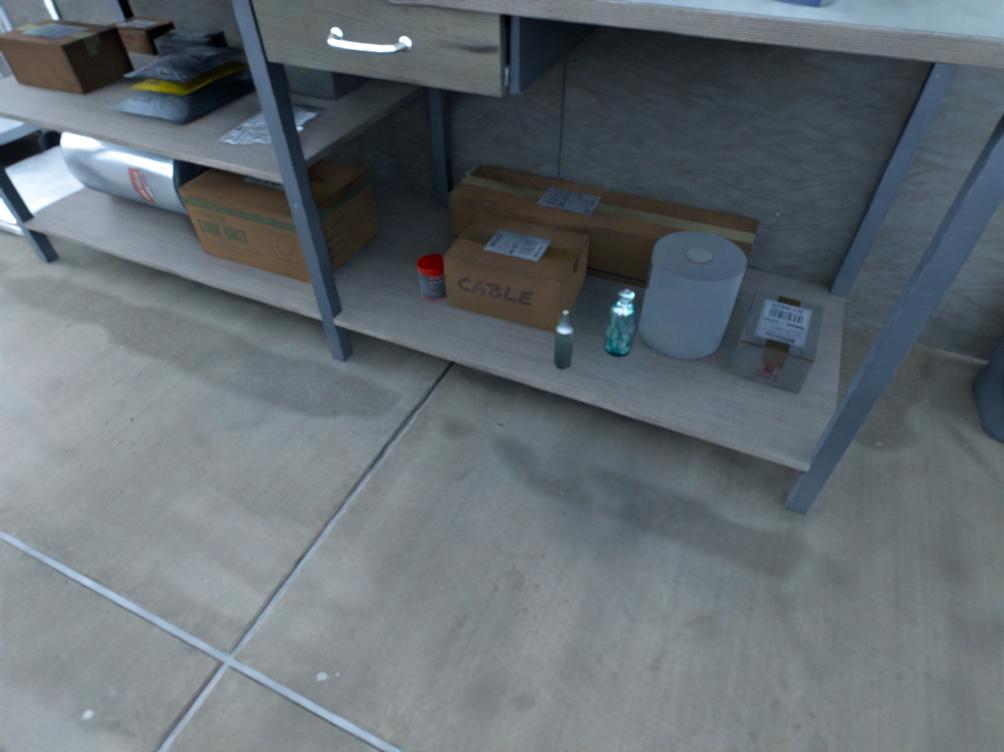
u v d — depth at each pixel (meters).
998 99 1.214
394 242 1.747
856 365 1.574
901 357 0.935
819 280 1.612
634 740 0.958
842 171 1.418
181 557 1.193
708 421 1.243
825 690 1.008
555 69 1.543
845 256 1.484
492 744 0.955
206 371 1.577
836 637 1.071
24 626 1.097
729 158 1.506
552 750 0.948
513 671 1.034
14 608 1.121
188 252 1.717
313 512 1.266
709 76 1.405
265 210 1.486
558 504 1.275
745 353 1.290
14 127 2.340
